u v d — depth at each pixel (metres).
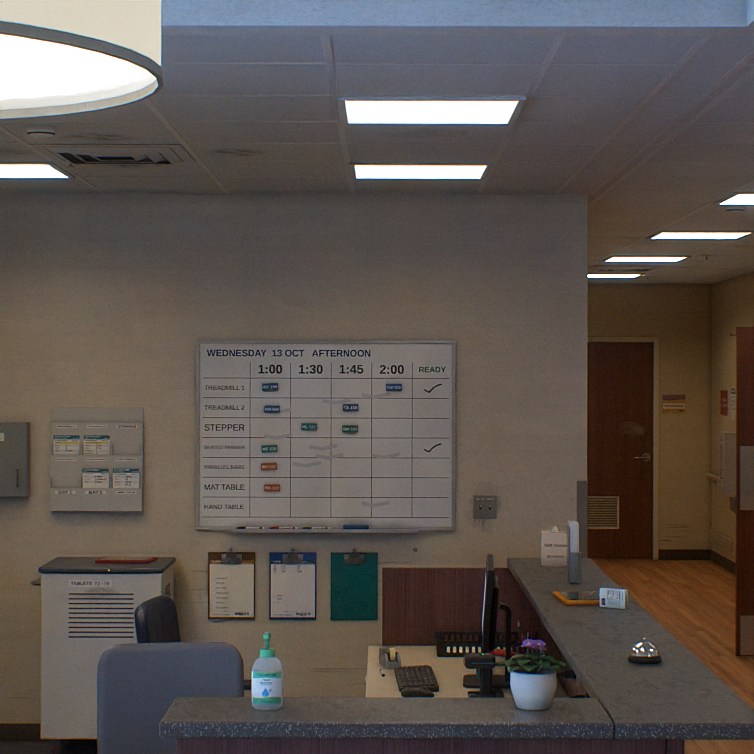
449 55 5.095
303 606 9.068
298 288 9.076
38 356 9.080
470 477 9.076
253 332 9.077
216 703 4.156
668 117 6.322
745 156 7.455
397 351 9.063
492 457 9.075
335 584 9.068
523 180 8.408
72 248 9.078
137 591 8.554
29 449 9.060
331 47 4.974
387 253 9.074
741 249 13.067
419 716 4.006
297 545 9.079
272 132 6.744
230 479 9.067
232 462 9.067
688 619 13.738
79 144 7.082
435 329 9.074
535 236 9.072
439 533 9.077
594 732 3.936
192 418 9.079
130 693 5.495
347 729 3.938
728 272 16.065
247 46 4.962
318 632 9.080
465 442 9.075
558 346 9.073
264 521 9.067
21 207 9.078
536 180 8.407
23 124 6.542
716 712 4.061
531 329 9.073
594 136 6.835
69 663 8.556
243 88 5.698
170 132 6.751
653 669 4.648
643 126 6.554
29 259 9.079
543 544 7.123
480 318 9.074
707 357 18.117
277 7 4.014
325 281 9.075
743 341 11.883
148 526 9.081
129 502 9.025
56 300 9.079
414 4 4.013
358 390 9.064
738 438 11.885
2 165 7.772
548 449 9.074
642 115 6.274
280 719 3.967
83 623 8.555
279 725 3.938
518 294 9.073
